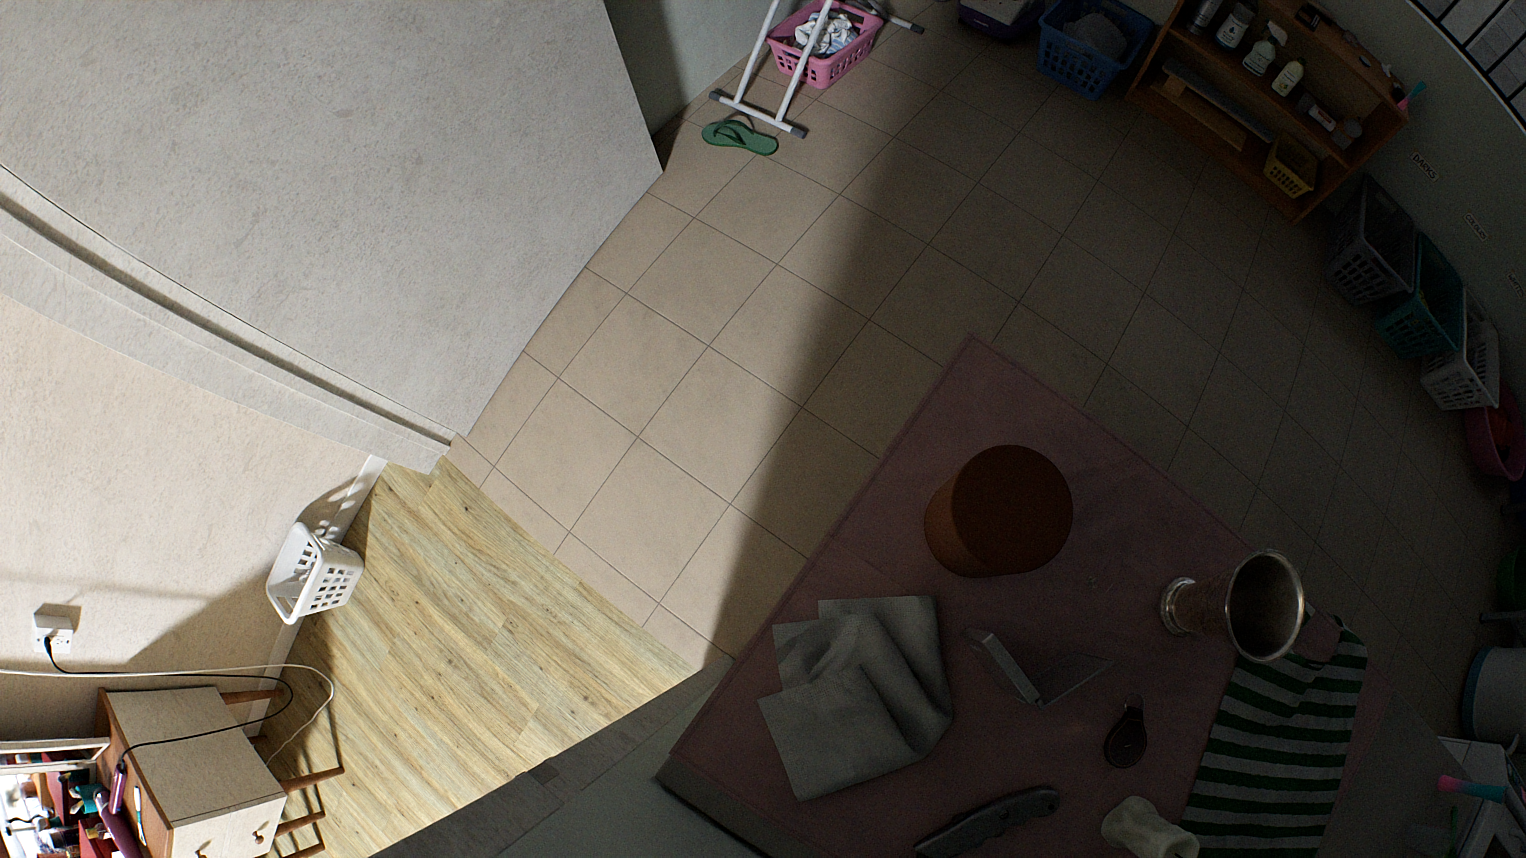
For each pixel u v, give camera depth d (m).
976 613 0.552
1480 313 1.335
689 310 1.546
